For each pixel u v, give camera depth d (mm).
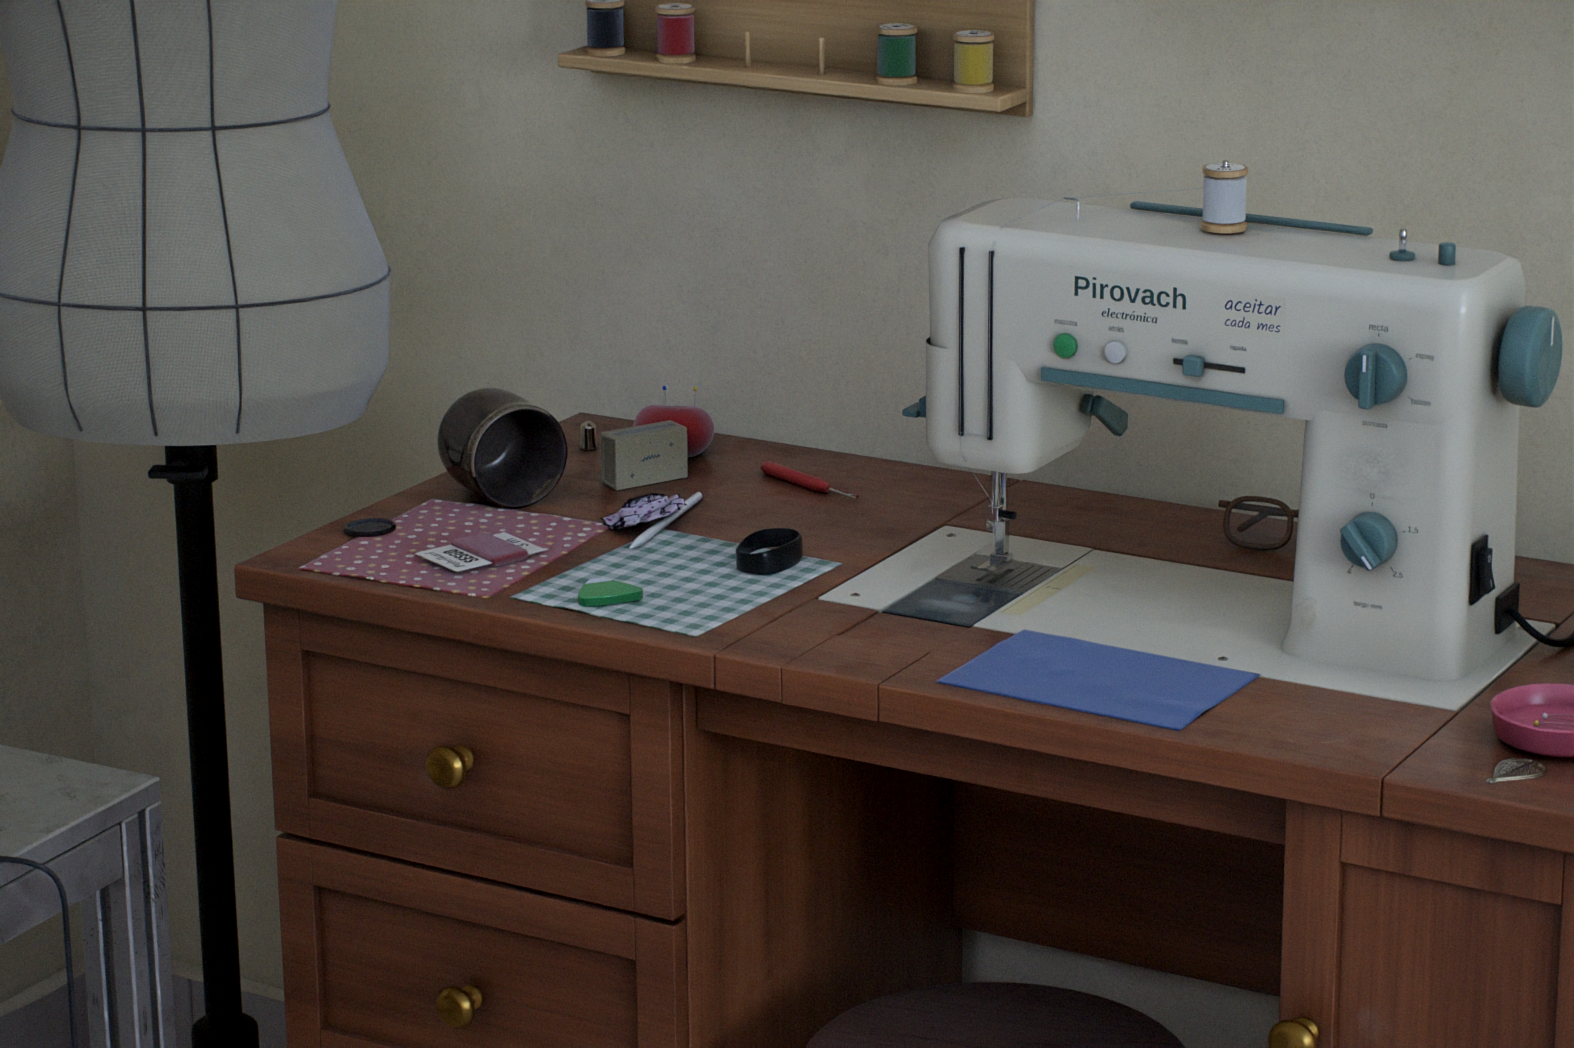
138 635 3714
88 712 3769
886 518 3030
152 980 2417
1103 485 3127
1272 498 2938
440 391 3447
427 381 3451
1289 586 2858
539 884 2883
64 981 3786
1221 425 3058
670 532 2996
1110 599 2832
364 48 3387
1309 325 2641
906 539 2977
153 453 3641
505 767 2880
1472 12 2859
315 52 3071
